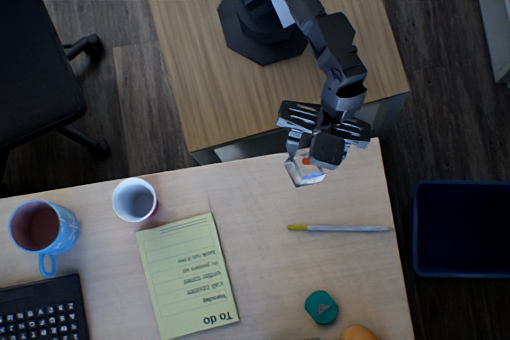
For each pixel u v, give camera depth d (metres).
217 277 1.580
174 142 2.385
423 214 2.307
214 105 1.762
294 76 1.759
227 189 1.610
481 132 2.332
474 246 2.287
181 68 1.777
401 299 1.561
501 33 2.245
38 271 1.613
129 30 2.438
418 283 2.289
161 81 2.411
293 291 1.576
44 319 1.581
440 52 2.369
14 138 1.947
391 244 1.576
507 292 2.270
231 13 1.777
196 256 1.588
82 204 1.625
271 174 1.608
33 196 1.633
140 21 2.439
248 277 1.585
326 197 1.595
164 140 2.388
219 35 1.781
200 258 1.587
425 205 2.309
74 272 1.608
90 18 2.451
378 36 1.758
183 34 1.787
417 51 2.374
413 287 2.288
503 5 2.254
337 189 1.596
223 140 1.751
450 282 2.284
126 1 2.450
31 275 1.613
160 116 2.398
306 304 1.551
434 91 2.355
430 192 2.123
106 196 1.624
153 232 1.599
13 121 1.936
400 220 2.314
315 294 1.552
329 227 1.579
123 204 1.558
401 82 1.742
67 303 1.582
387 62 1.750
